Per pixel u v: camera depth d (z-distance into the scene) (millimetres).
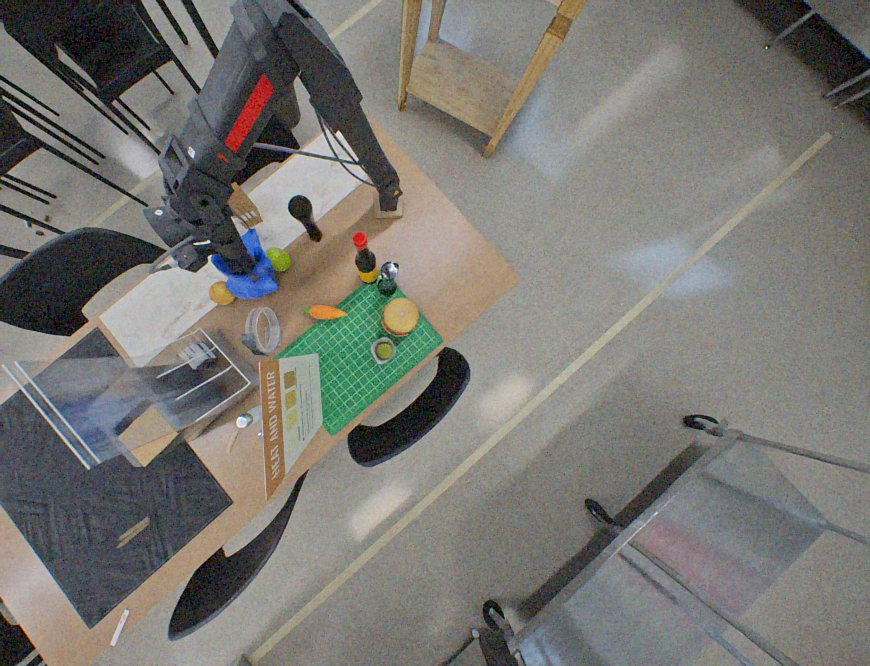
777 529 1046
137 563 570
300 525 1273
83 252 620
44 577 571
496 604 1202
